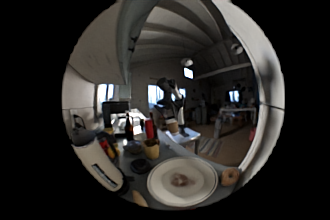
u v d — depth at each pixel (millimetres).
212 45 2729
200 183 74
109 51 97
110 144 127
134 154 226
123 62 187
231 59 2883
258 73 88
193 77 4828
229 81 4542
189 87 4282
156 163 206
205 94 5794
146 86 2538
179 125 656
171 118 315
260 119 84
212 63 4078
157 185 76
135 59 1827
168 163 200
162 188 65
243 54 1907
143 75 2481
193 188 58
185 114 3855
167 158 248
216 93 6262
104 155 60
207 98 6035
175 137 604
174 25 1020
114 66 179
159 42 1648
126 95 1423
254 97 2371
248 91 3299
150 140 305
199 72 5379
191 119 3673
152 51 2033
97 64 113
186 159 219
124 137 399
